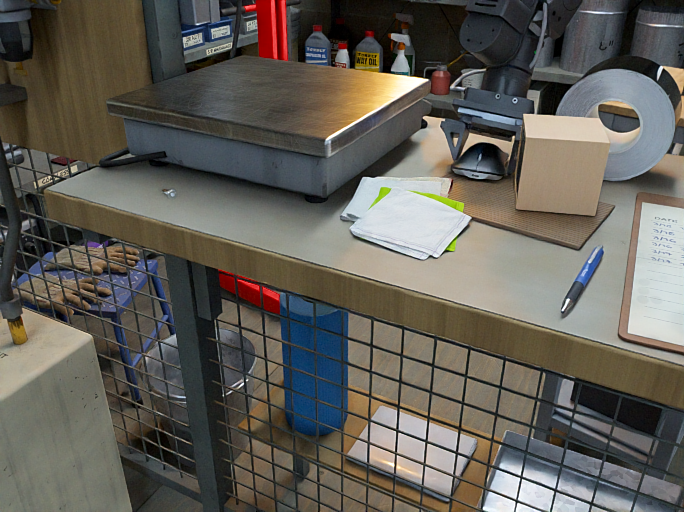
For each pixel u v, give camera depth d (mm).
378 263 628
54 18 946
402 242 653
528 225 691
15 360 1130
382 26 3106
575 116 796
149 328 2099
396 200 715
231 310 2191
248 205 743
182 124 757
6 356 1140
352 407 1322
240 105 778
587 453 1638
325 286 631
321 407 1219
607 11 2250
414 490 1139
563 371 544
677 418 1350
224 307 2207
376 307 611
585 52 2329
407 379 1884
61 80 995
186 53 2364
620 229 694
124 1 870
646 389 515
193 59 2395
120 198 758
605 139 674
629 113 1181
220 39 2583
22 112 1073
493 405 1790
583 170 685
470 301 570
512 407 1783
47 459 1170
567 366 540
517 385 1863
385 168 845
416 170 839
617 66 760
